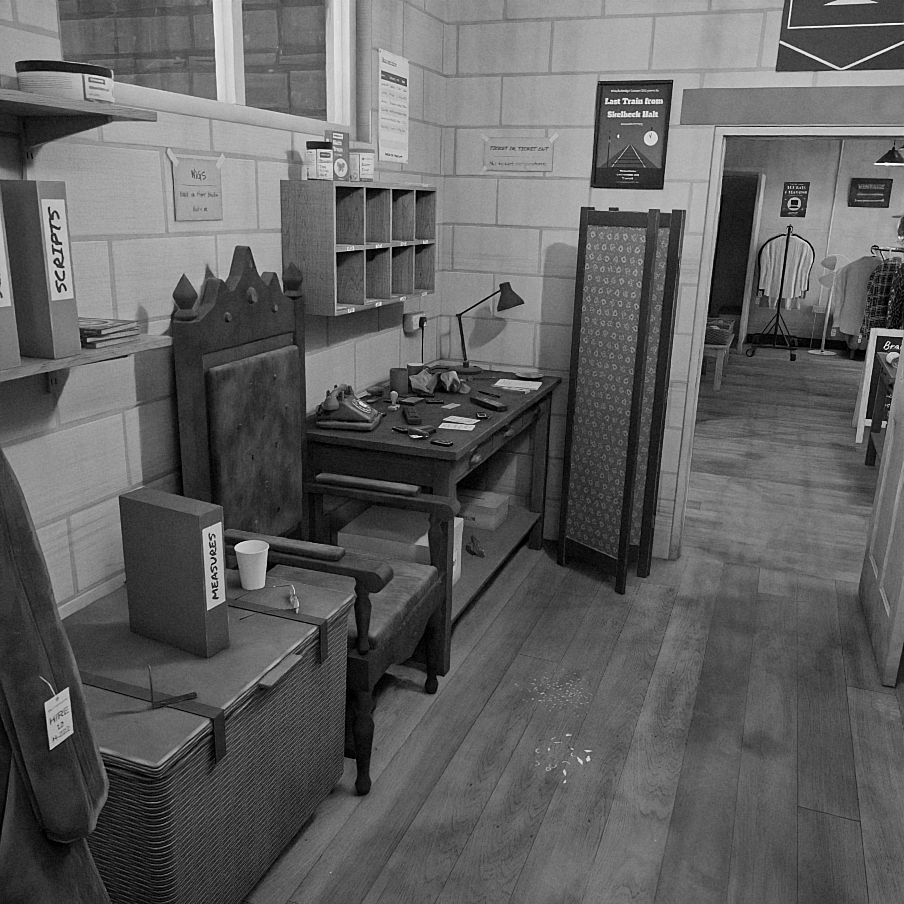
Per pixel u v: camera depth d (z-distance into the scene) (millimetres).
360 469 3094
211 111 2593
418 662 3050
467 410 3456
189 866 1737
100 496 2272
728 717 2974
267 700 1936
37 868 1145
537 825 2432
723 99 3662
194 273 2516
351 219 3047
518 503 4494
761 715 2991
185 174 2416
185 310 2297
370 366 3691
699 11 3615
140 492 1977
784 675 3252
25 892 1121
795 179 10600
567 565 4183
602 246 3661
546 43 3863
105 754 1615
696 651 3409
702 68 3664
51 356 1732
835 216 10547
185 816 1697
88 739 1246
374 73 3389
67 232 1721
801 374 9209
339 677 2282
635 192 3890
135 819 1646
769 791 2602
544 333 4210
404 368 3750
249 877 1981
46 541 2117
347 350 3472
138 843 1663
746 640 3508
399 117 3639
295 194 2857
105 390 2239
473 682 3143
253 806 1949
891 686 3198
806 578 4113
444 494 2975
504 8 3890
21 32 1868
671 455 4141
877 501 3769
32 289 1705
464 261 4261
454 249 4263
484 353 4347
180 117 2375
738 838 2404
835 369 9559
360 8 3314
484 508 4034
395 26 3505
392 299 3334
